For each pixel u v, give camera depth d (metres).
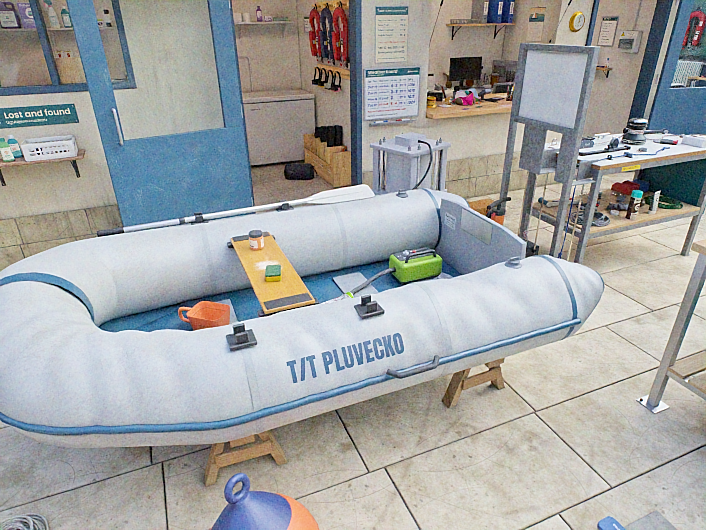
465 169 4.818
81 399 1.432
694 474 1.955
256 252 2.248
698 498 1.857
